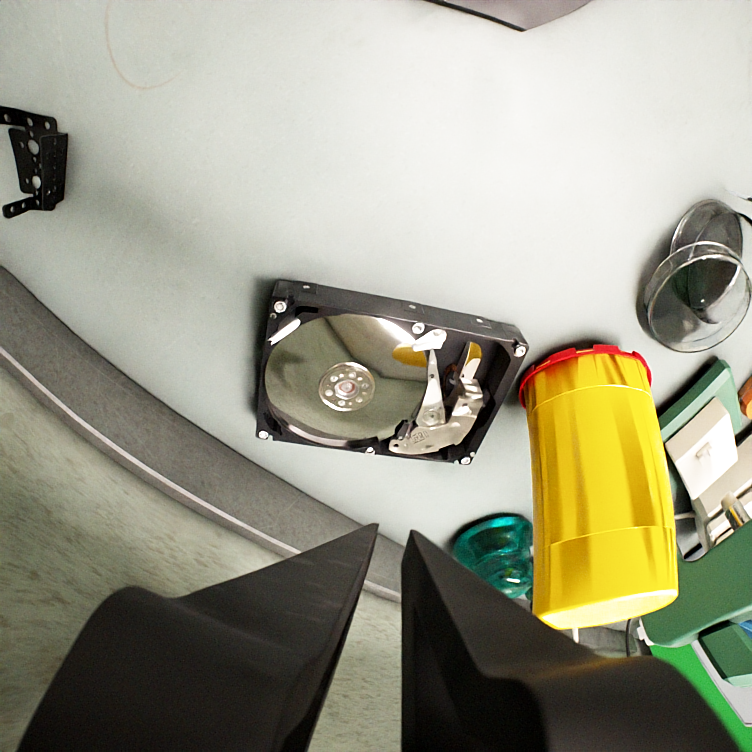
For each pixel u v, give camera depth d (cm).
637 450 20.7
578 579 17.1
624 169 21.3
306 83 18.1
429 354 25.5
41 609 14.0
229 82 17.4
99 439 22.6
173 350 26.4
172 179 20.2
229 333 26.1
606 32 16.1
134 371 27.1
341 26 16.2
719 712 67.0
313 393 26.4
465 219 23.1
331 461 33.1
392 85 18.5
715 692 68.6
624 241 24.1
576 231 23.7
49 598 14.6
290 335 24.0
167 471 25.4
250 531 28.2
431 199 22.3
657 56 16.7
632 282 25.9
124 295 23.8
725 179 21.0
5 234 19.5
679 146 19.9
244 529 28.0
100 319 24.5
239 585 5.4
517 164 21.3
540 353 28.7
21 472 17.1
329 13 15.6
